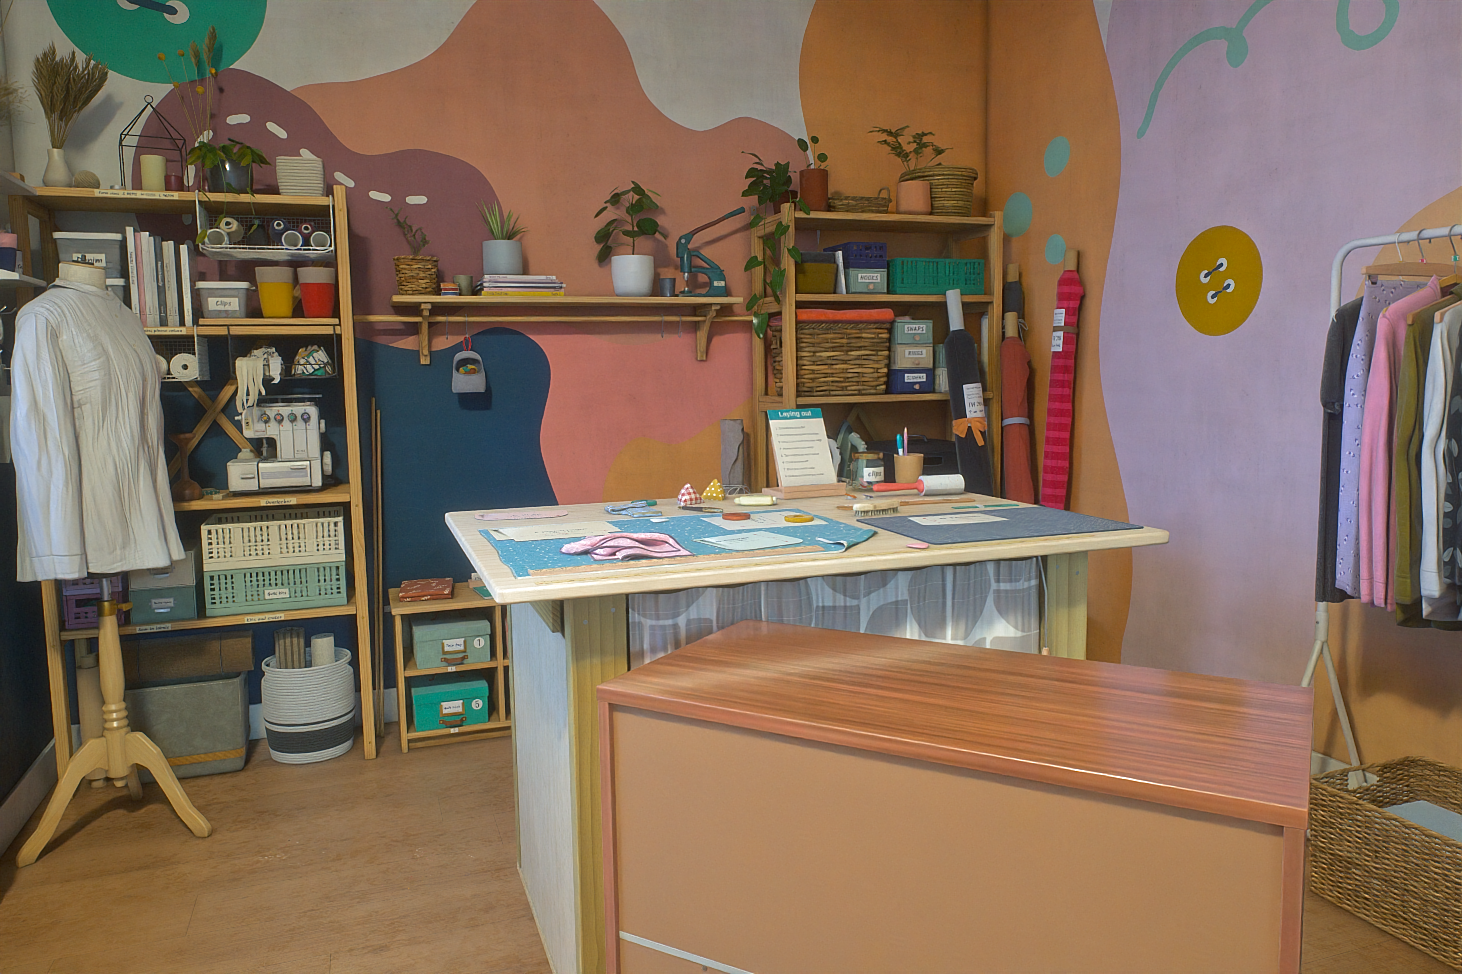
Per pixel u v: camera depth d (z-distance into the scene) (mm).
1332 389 2302
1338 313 2291
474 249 3611
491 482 3704
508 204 3636
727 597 1703
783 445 2513
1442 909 2172
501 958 2171
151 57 3232
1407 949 2145
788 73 3940
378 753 3353
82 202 3017
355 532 3222
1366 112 2673
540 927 2096
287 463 3200
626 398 3843
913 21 4096
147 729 3107
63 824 2861
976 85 4216
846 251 3764
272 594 3180
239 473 3161
